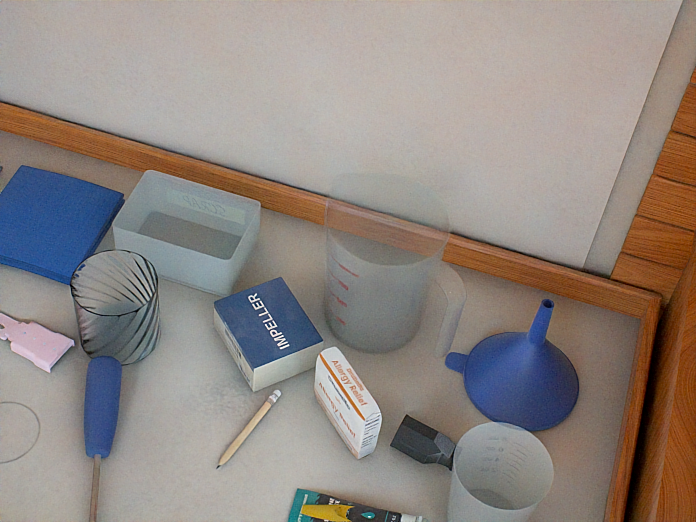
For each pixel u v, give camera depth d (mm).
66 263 1135
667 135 1015
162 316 1123
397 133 1112
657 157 1041
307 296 1156
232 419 1051
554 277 1169
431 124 1090
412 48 1031
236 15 1068
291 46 1074
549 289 1185
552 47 983
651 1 921
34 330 1085
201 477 1009
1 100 1262
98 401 1016
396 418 1067
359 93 1090
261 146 1185
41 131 1257
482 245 1176
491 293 1180
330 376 1015
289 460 1028
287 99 1125
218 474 1012
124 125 1228
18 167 1242
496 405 1068
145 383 1069
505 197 1129
